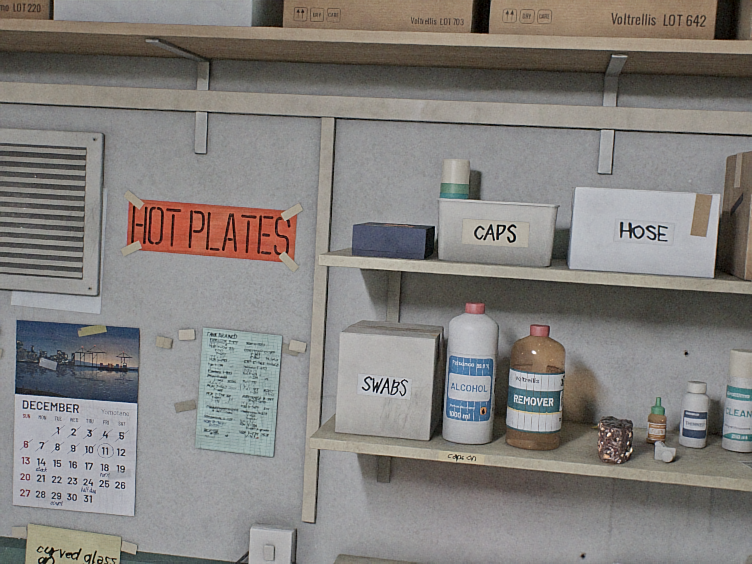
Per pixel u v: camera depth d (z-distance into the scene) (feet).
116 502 7.026
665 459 5.562
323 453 6.784
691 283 5.314
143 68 6.799
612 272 5.446
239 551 6.925
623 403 6.448
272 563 6.772
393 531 6.744
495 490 6.616
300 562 6.862
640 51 5.350
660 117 6.236
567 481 6.538
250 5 5.758
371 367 5.786
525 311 6.506
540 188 6.438
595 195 5.460
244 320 6.808
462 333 5.696
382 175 6.592
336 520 6.801
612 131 6.318
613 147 6.349
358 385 5.803
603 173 6.345
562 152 6.401
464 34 5.476
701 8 5.453
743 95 6.207
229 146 6.742
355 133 6.602
